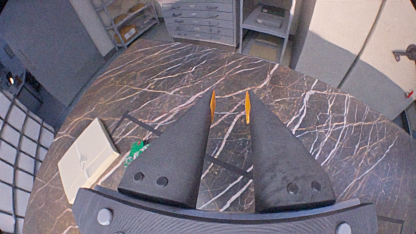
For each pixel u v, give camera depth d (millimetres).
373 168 247
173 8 1465
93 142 361
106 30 1829
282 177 50
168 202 51
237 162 327
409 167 189
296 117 363
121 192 56
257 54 1440
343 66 663
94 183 328
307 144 323
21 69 2149
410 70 278
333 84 808
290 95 400
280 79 434
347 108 354
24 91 1518
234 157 334
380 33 331
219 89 437
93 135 374
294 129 348
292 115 368
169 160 61
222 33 1529
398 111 497
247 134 358
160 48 599
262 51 1461
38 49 929
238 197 289
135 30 2118
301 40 881
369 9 303
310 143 323
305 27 774
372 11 297
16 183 399
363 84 620
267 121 77
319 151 309
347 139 308
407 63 277
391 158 238
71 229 252
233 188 300
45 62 1107
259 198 51
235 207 279
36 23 726
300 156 57
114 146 376
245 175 310
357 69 587
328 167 285
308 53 759
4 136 389
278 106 386
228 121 381
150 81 493
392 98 494
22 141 590
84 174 315
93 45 1729
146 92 469
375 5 259
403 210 133
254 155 71
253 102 94
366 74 560
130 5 1995
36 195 301
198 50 551
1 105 381
